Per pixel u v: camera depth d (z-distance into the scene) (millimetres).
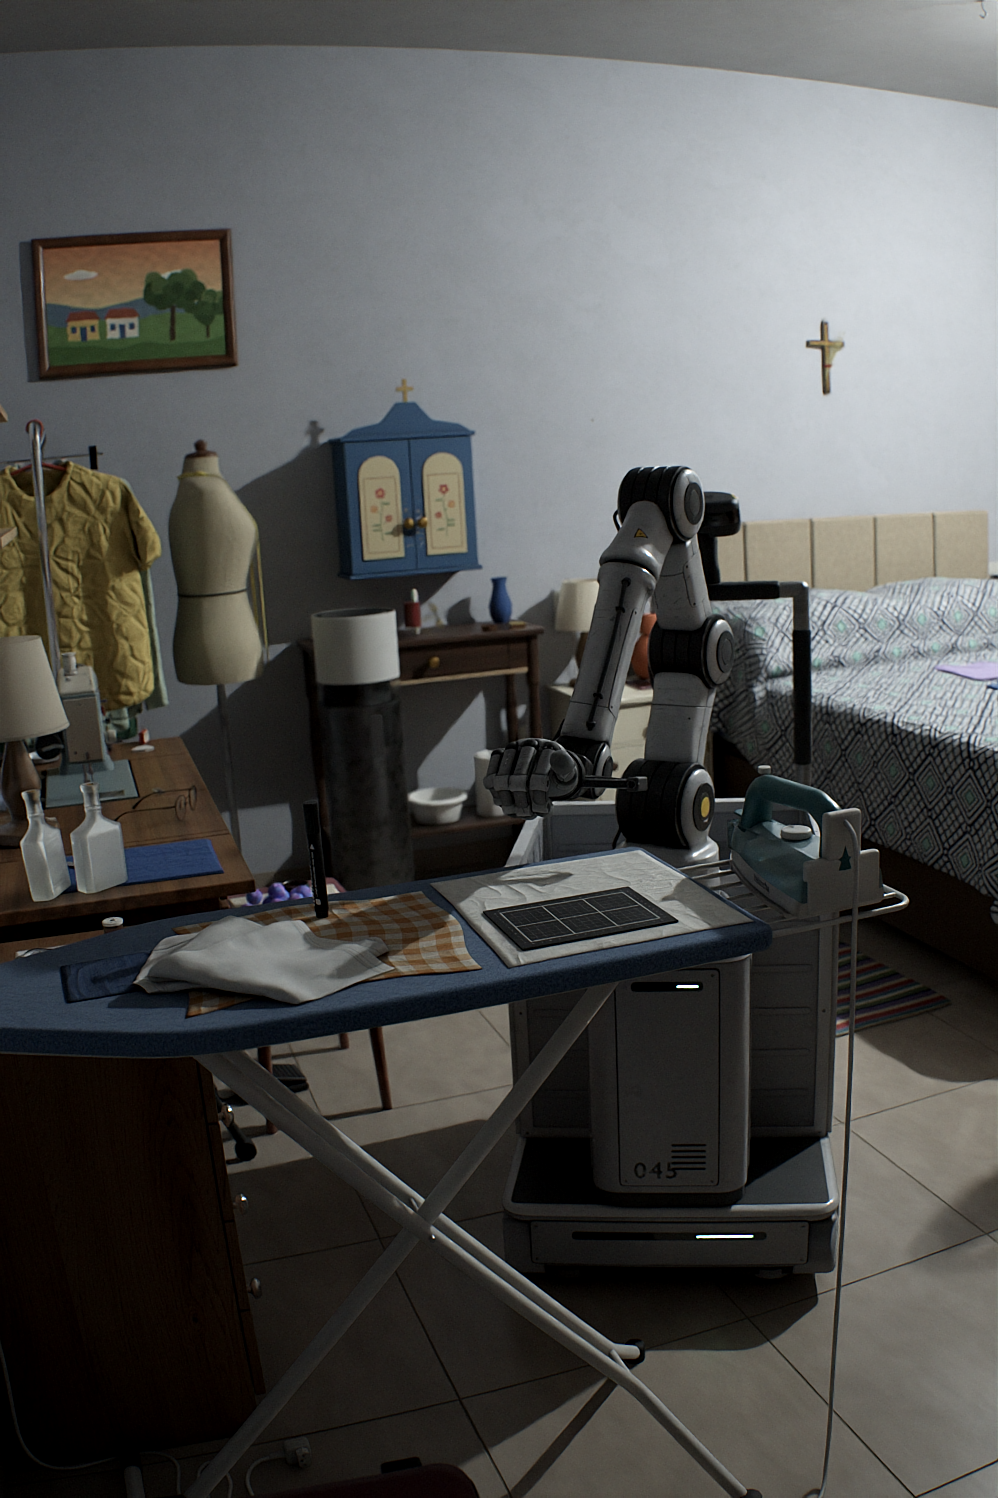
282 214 3921
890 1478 1556
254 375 3986
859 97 4509
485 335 4209
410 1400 1811
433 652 4038
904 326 4733
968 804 3079
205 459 3608
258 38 3719
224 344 3924
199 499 3503
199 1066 1619
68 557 3056
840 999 3174
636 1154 1990
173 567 3676
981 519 4895
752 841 1590
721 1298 2024
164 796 2514
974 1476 1533
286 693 4200
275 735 4211
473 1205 2366
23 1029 1199
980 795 3031
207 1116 1633
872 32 3840
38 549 3029
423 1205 1495
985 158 4738
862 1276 2043
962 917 3181
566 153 4186
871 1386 1759
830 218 4553
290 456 4070
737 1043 1939
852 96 4499
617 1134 1990
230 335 3919
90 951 1403
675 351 4441
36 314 3710
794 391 4622
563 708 4366
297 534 4122
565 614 4306
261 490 4059
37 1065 1545
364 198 3996
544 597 4438
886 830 3419
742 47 4043
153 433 3915
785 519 4618
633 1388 1587
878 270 4656
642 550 1795
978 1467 1549
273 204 3905
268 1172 2511
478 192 4113
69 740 2459
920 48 3989
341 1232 2289
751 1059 2180
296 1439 1677
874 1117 2584
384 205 4021
